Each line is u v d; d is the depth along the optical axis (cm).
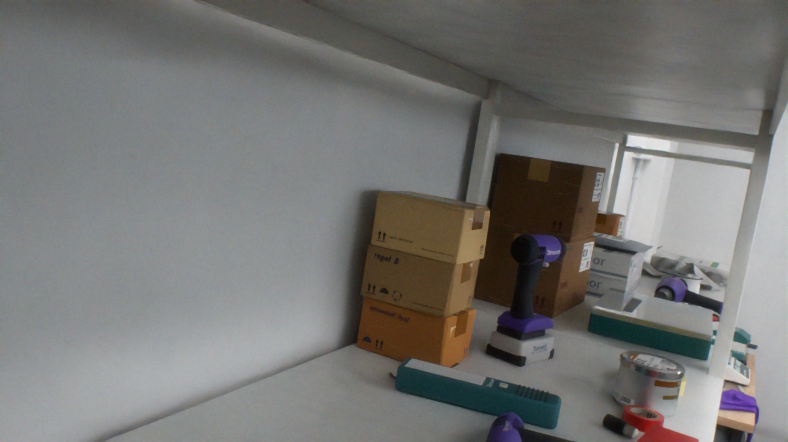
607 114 206.7
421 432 90.7
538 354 128.5
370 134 118.9
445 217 111.6
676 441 91.2
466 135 157.5
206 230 87.3
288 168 100.0
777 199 481.6
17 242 64.9
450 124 148.3
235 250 93.0
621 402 112.2
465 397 100.6
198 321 89.2
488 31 91.4
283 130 97.3
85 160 69.8
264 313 101.5
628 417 104.2
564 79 133.0
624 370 112.5
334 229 114.3
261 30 89.4
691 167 505.2
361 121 115.5
